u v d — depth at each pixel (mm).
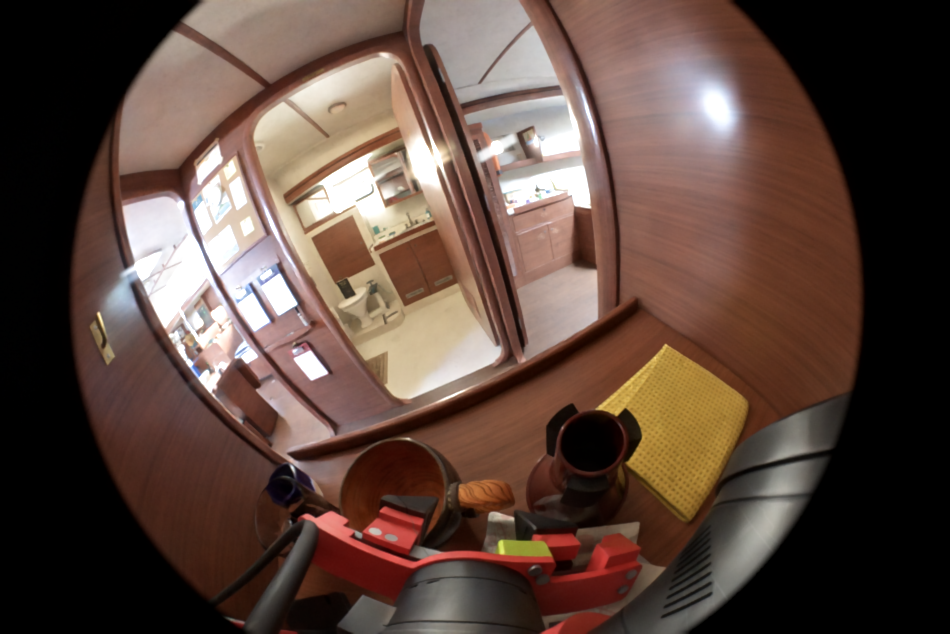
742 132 56
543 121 2180
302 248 1969
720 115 68
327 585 77
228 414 176
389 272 2286
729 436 92
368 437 261
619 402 200
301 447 249
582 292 1841
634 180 224
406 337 2144
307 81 554
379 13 381
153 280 864
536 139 2002
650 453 137
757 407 89
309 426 1444
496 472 195
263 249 826
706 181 126
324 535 50
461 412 277
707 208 139
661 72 94
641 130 170
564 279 2104
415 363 1782
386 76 972
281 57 360
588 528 93
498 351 1610
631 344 264
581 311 1653
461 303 2351
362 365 1226
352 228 2249
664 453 129
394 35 564
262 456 203
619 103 173
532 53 992
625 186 244
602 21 95
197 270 1602
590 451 163
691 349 206
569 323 1596
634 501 114
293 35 279
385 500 87
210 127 404
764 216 72
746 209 91
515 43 849
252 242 783
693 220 164
